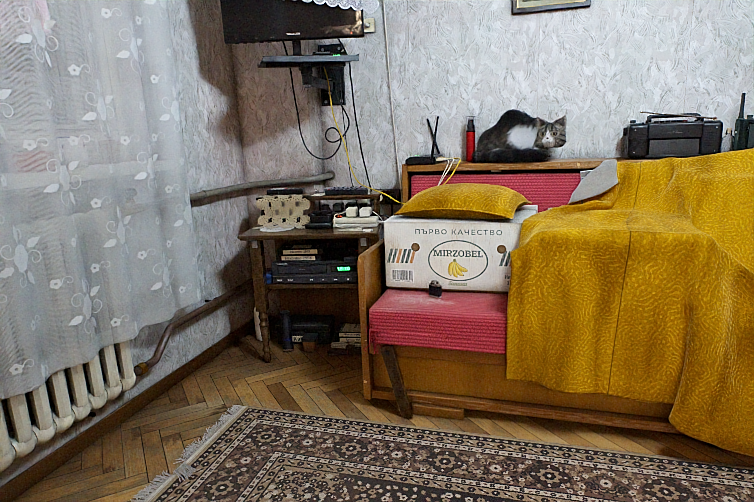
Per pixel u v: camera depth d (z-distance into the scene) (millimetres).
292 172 2408
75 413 1522
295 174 2405
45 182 1350
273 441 1636
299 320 2428
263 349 2196
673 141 1894
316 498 1374
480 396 1727
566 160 2054
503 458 1505
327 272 2122
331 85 2332
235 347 2389
